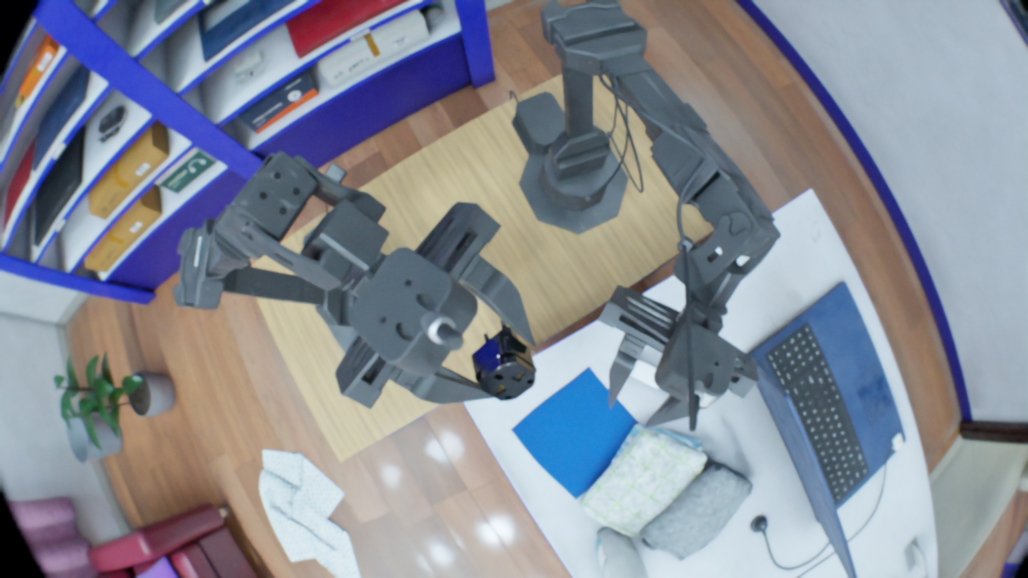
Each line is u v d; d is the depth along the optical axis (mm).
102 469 1340
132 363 1446
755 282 674
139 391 1242
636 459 575
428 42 1252
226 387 1435
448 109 1590
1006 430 984
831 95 1508
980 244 1040
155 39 624
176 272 1508
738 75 1613
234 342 1462
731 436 636
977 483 1288
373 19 1047
